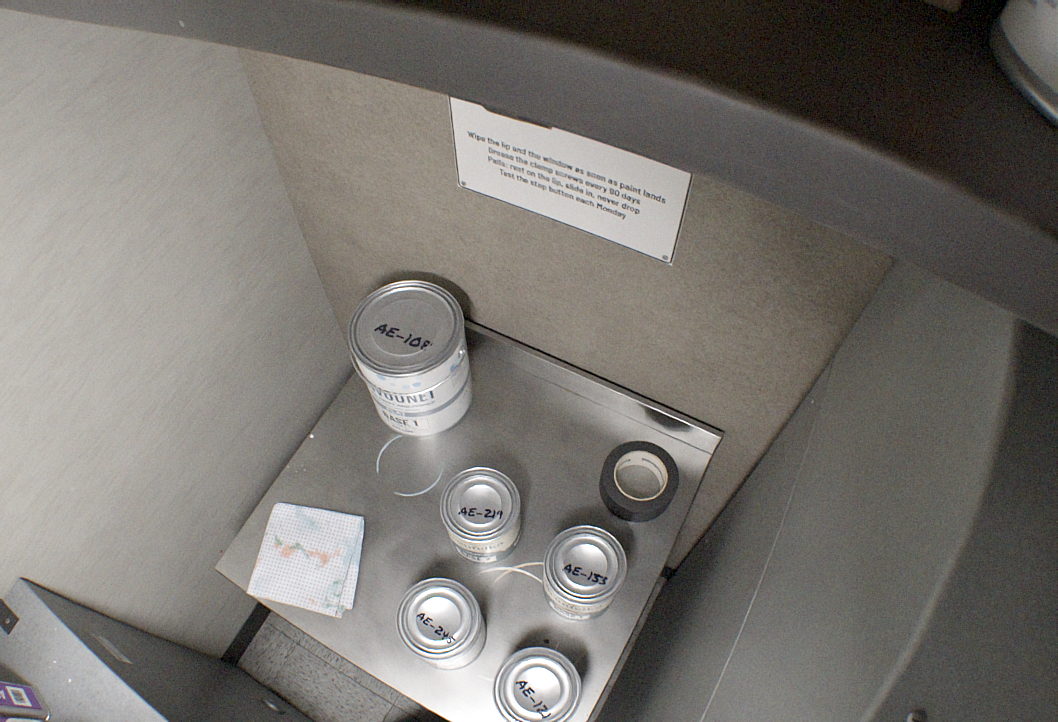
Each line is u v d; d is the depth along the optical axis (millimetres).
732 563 731
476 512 865
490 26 161
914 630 215
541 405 1085
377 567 943
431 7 166
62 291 738
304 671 1557
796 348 778
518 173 784
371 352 916
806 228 632
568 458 1033
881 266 614
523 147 745
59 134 639
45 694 708
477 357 1137
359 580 932
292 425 1417
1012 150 135
